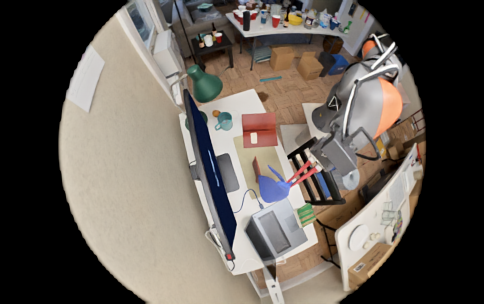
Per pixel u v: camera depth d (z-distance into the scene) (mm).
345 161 188
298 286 920
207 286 379
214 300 335
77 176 130
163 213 416
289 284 1005
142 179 377
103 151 234
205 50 1495
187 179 798
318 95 1800
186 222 552
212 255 619
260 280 1125
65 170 99
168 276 246
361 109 204
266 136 825
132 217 260
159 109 694
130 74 422
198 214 734
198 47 1525
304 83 1861
